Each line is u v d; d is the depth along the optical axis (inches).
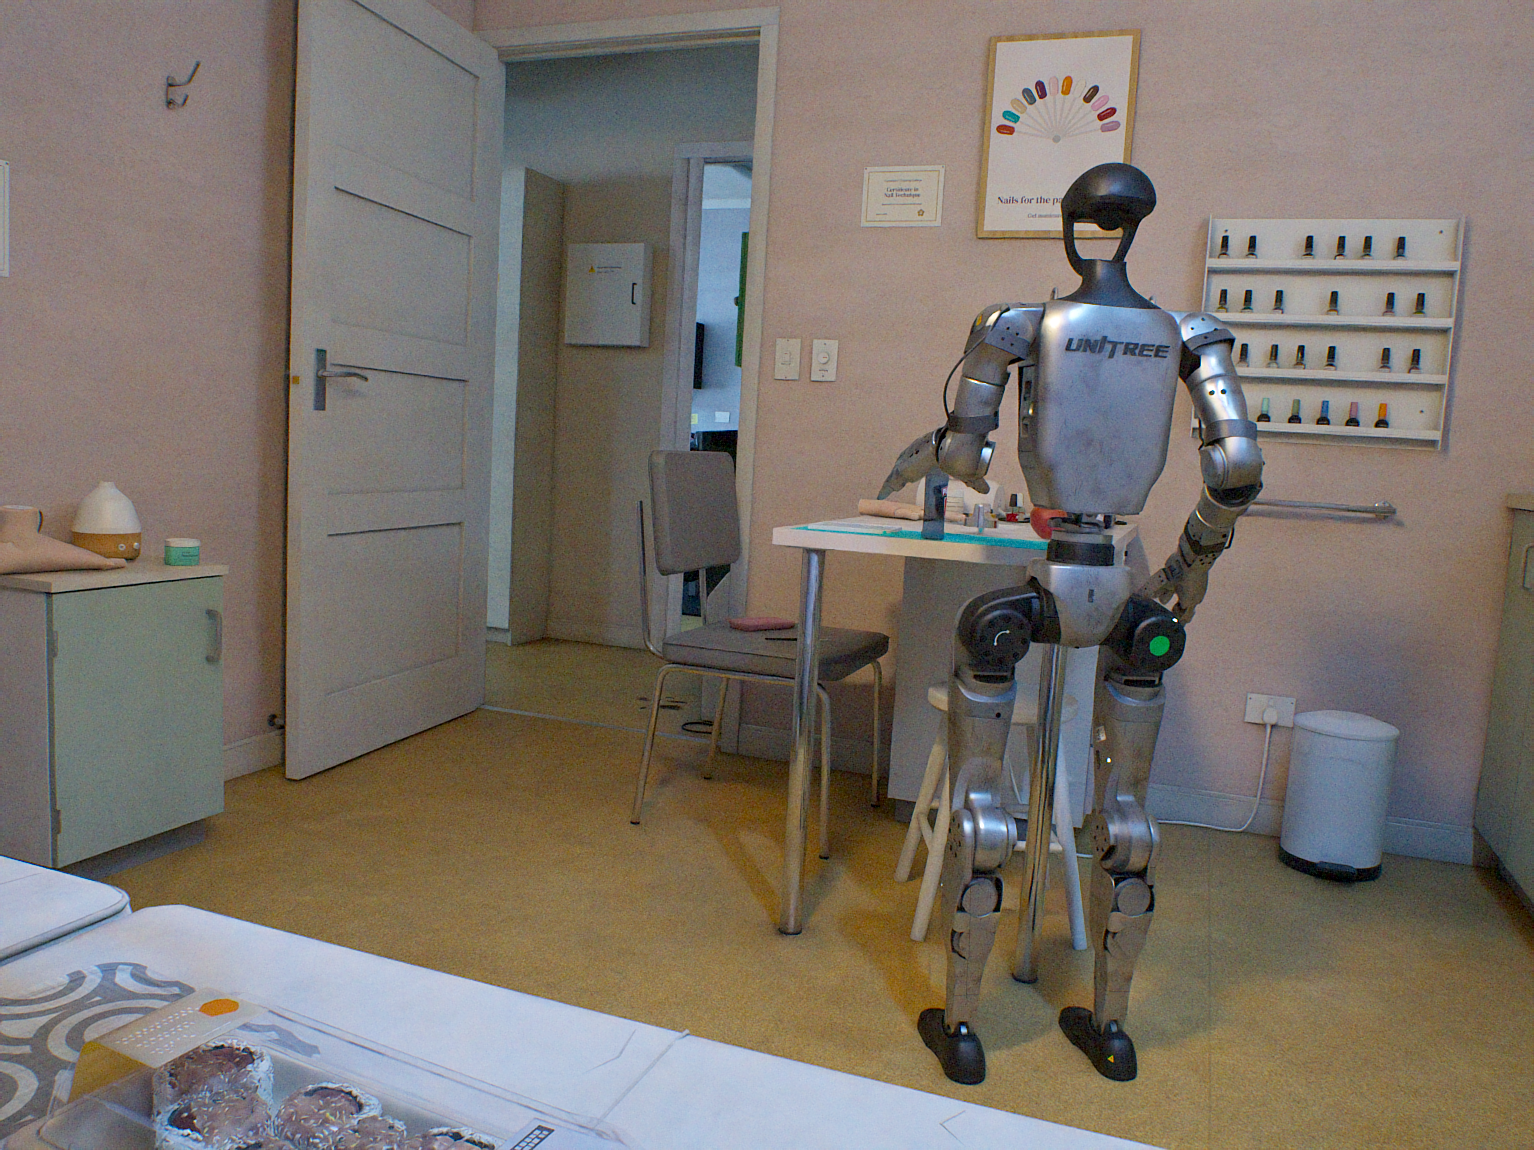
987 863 66.27
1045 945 87.01
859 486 128.82
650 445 197.27
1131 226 65.37
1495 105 104.40
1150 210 63.07
